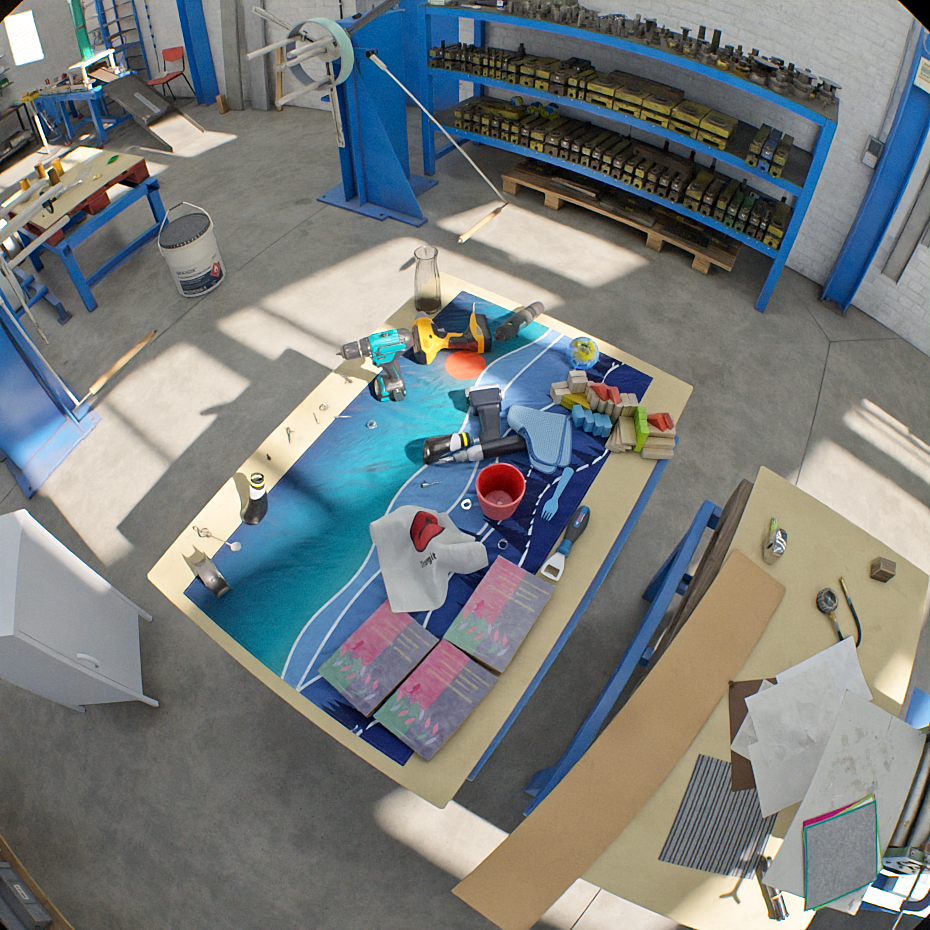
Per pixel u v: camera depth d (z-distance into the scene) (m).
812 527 1.507
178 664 1.949
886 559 1.373
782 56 2.186
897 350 2.905
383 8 2.091
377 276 3.086
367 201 3.485
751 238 2.683
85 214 3.532
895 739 0.925
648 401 1.493
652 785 1.145
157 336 2.891
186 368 2.748
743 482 1.600
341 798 1.716
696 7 2.250
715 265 3.213
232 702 1.884
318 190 3.646
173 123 4.333
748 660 1.308
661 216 3.252
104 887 1.407
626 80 2.503
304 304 2.974
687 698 1.255
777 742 1.180
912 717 1.052
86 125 5.347
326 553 1.265
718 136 2.355
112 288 3.175
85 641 1.463
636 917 1.450
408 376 1.535
